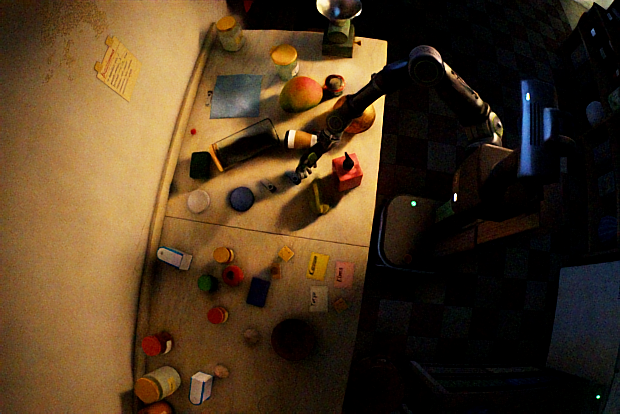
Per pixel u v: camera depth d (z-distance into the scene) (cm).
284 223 115.7
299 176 110.9
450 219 145.6
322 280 111.4
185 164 121.8
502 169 69.3
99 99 72.7
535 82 50.4
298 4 232.2
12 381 44.6
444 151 204.2
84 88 65.4
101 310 85.4
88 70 64.8
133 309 104.7
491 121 79.0
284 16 181.6
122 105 83.8
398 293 191.3
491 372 160.9
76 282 73.3
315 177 117.8
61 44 52.1
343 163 101.7
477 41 218.5
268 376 106.9
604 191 172.4
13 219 49.2
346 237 113.6
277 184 118.2
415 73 75.5
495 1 226.6
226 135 122.7
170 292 113.8
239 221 116.7
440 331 185.4
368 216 114.4
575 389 111.2
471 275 189.9
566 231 189.1
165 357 109.7
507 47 216.7
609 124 153.9
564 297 168.6
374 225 198.9
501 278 188.0
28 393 49.2
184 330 111.2
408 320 188.1
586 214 189.8
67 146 64.3
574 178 195.0
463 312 186.3
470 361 180.4
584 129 188.8
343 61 125.5
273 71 126.5
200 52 124.0
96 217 80.8
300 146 115.7
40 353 56.7
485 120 79.2
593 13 146.5
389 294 191.5
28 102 47.7
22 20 37.3
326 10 107.4
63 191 65.6
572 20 221.9
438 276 191.3
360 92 88.5
